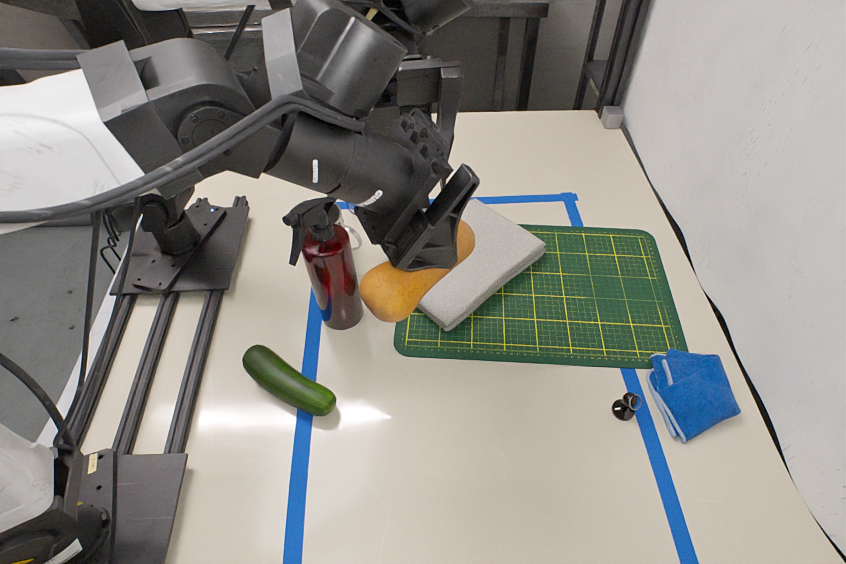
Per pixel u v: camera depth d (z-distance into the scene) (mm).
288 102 282
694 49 813
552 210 949
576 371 730
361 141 350
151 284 775
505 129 1117
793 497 617
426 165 376
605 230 913
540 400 700
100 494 573
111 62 268
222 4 495
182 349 744
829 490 578
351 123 315
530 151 1066
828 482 578
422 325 774
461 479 630
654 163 988
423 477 631
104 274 1904
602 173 1022
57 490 463
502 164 1036
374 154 358
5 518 419
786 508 608
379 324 777
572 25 2006
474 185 381
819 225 581
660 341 762
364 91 311
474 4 1378
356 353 744
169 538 556
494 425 676
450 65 454
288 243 885
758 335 700
